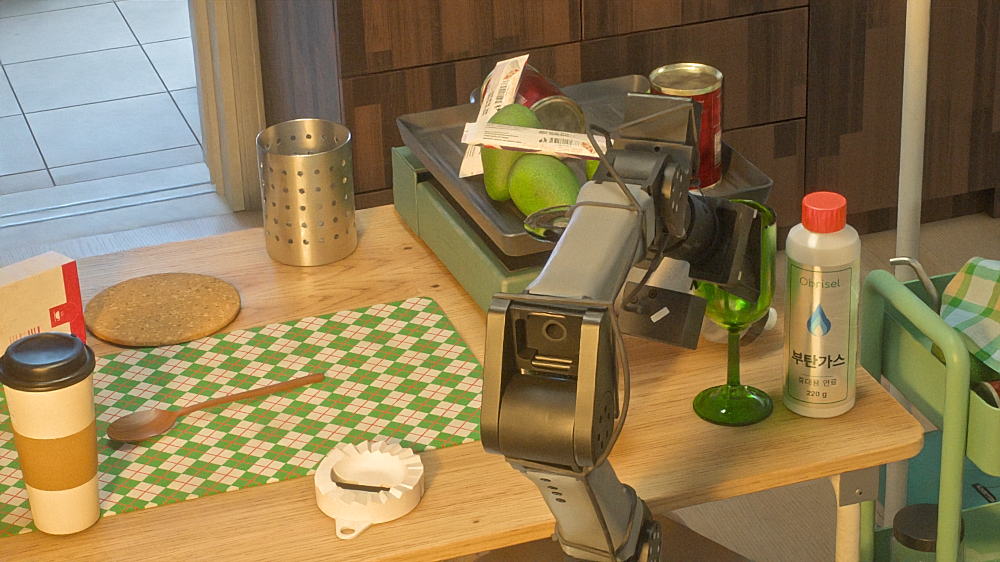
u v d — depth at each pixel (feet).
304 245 8.254
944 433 7.244
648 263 6.805
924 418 11.871
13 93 16.260
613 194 6.107
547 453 5.698
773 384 7.434
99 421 7.346
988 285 7.494
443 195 8.166
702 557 7.110
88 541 6.749
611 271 5.866
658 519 7.307
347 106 12.167
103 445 7.213
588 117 8.391
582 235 5.963
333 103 12.346
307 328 7.858
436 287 8.118
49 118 15.788
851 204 13.464
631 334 6.709
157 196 14.580
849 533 7.328
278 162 8.130
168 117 15.736
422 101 12.297
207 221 14.249
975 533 8.420
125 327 7.847
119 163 15.074
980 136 13.565
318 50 12.460
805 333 7.111
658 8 12.528
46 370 6.512
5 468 7.110
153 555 6.672
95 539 6.757
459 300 8.025
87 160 15.135
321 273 8.244
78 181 14.842
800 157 13.217
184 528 6.794
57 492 6.694
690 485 6.913
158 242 14.008
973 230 13.790
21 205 14.527
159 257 8.402
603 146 7.578
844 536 7.338
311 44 12.593
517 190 7.539
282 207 8.208
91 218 14.323
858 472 7.202
